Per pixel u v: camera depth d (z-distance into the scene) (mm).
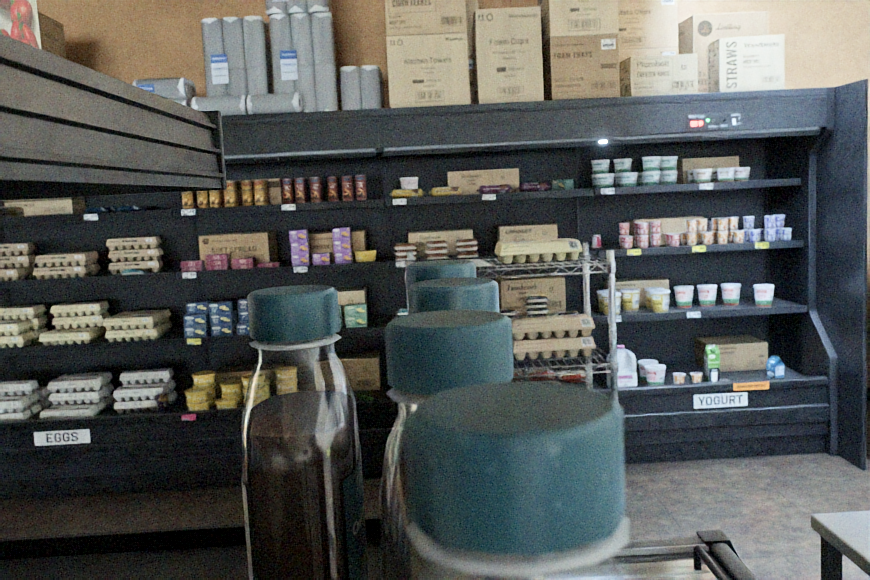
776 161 5107
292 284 5235
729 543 1570
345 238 4726
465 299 382
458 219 5221
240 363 5280
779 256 5135
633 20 4873
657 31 4887
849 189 4350
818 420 4592
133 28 5269
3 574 560
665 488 4250
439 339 264
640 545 1580
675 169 4926
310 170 5161
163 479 4581
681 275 5301
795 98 4445
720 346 5033
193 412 4507
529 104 4403
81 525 4146
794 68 5418
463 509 149
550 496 146
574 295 5295
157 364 5265
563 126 4425
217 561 563
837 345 4563
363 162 5165
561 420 152
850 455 4485
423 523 158
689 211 5258
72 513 4318
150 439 4524
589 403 163
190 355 5265
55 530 4098
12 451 4480
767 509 3917
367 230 5211
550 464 145
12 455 4481
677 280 5304
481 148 4417
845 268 4433
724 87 4511
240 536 589
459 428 150
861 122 4200
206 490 4563
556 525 147
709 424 4576
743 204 5263
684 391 4564
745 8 5367
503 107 4401
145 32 5274
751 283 5320
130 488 4581
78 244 5169
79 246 5170
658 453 4648
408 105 4418
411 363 269
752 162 5236
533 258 2892
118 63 5289
